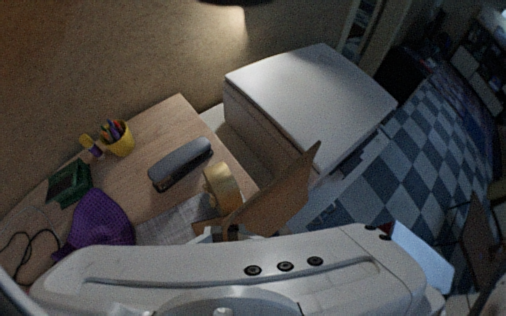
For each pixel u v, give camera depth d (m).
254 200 0.158
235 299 0.052
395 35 0.922
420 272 0.052
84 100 0.383
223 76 0.588
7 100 0.242
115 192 0.415
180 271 0.089
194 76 0.527
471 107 1.524
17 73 0.223
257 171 0.558
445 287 0.294
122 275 0.085
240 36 0.481
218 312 0.056
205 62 0.504
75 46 0.273
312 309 0.055
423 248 0.361
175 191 0.408
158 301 0.071
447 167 1.144
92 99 0.396
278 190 0.193
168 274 0.087
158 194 0.408
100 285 0.080
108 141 0.398
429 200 1.053
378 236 0.088
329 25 0.593
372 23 1.003
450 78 1.813
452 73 1.924
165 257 0.102
